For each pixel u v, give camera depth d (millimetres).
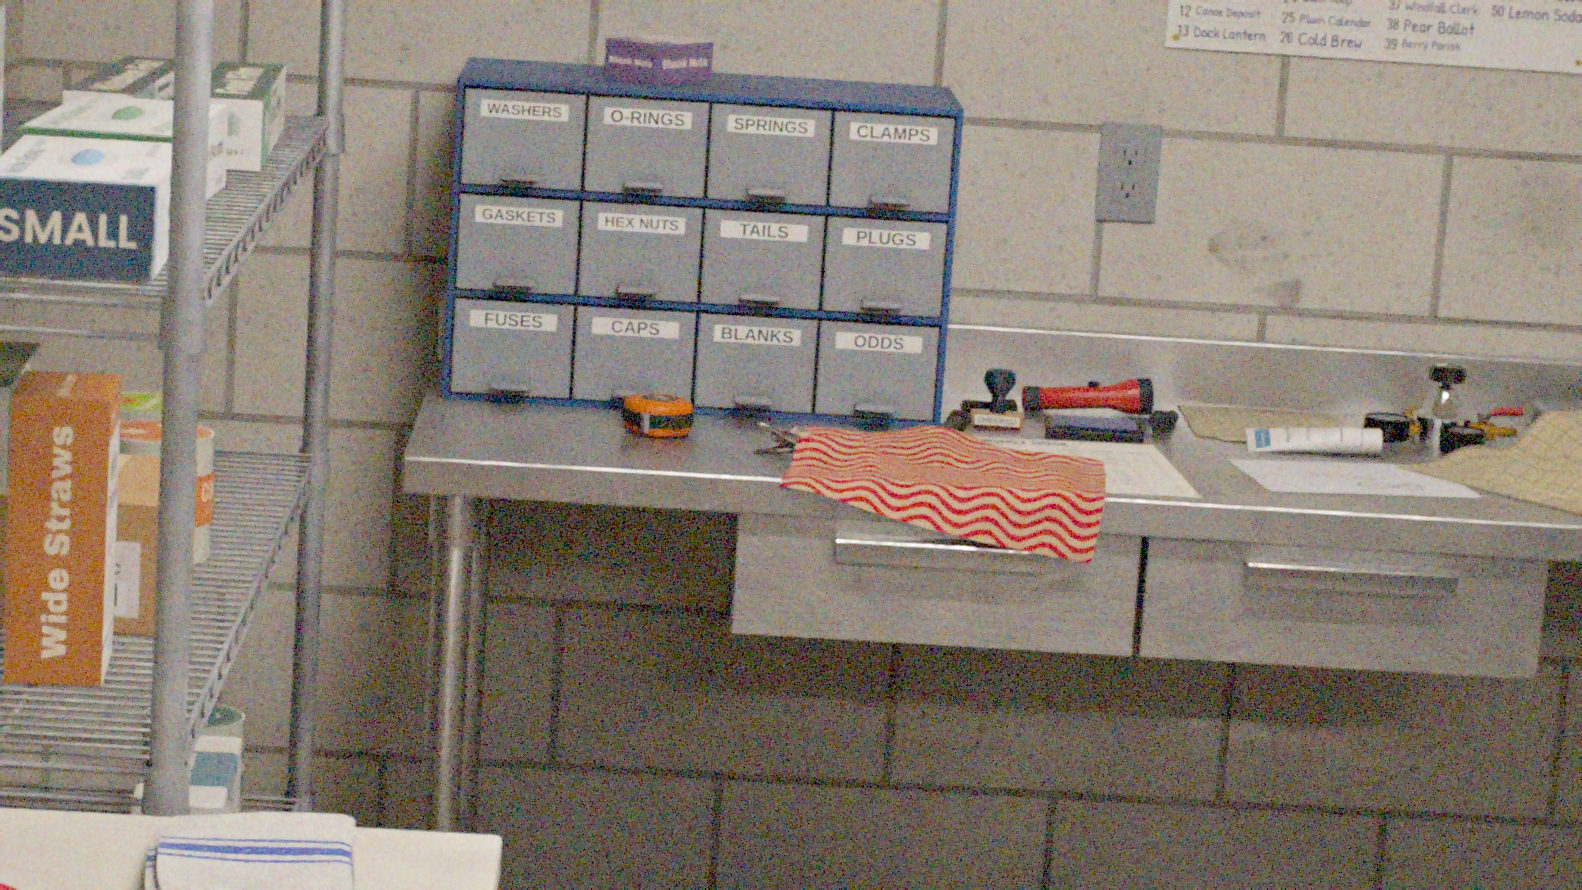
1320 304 4704
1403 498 4226
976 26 4631
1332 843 4833
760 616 4167
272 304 4674
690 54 4458
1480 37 4644
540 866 4815
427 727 4202
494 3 4613
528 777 4793
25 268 2845
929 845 4821
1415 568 4162
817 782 4803
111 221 2842
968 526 4114
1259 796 4819
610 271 4399
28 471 3012
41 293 4665
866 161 4383
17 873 2662
